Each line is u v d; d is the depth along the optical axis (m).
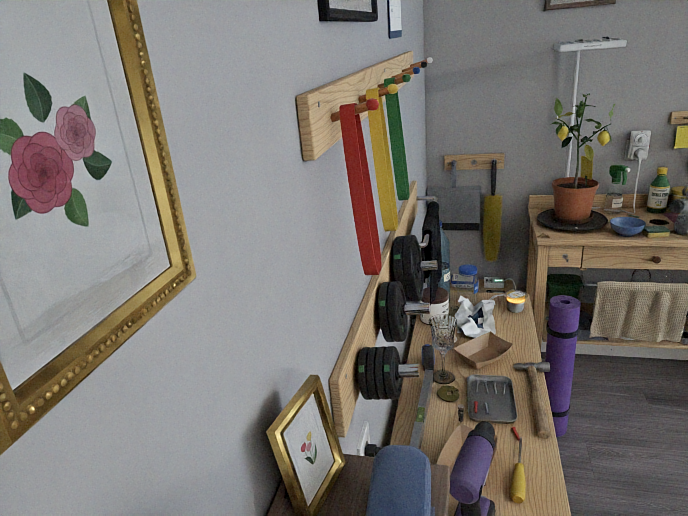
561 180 2.196
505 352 1.633
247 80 0.525
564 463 2.018
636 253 2.014
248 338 0.538
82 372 0.289
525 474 1.221
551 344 2.002
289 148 0.647
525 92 2.236
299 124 0.675
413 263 1.319
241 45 0.511
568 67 2.159
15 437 0.246
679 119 2.127
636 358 2.584
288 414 0.542
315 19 0.742
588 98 2.188
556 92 2.208
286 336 0.647
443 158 2.433
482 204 2.478
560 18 2.095
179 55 0.405
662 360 2.551
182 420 0.417
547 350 2.032
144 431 0.369
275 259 0.607
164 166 0.364
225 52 0.478
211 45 0.453
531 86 2.221
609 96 2.167
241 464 0.526
